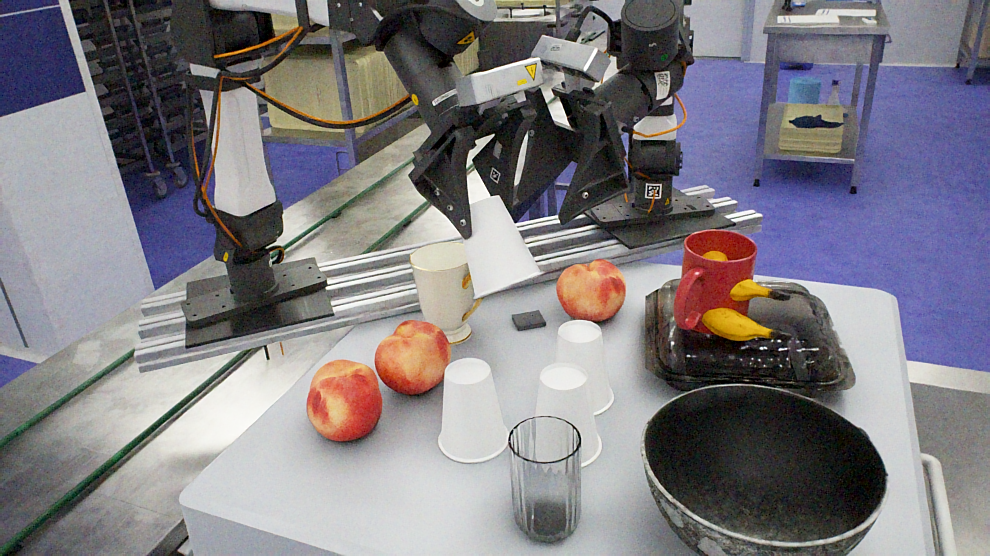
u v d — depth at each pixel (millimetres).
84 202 2980
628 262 1181
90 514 977
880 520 682
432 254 1003
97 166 3016
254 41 898
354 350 999
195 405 1181
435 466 785
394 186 2029
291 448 826
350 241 1717
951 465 934
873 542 661
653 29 711
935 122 5121
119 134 5163
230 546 764
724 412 723
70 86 2862
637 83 768
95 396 1220
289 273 1115
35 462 1079
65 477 1046
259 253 1023
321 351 1301
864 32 3692
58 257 2901
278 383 1222
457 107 714
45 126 2786
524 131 743
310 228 1763
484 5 693
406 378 856
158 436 1116
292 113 838
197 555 797
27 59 2689
